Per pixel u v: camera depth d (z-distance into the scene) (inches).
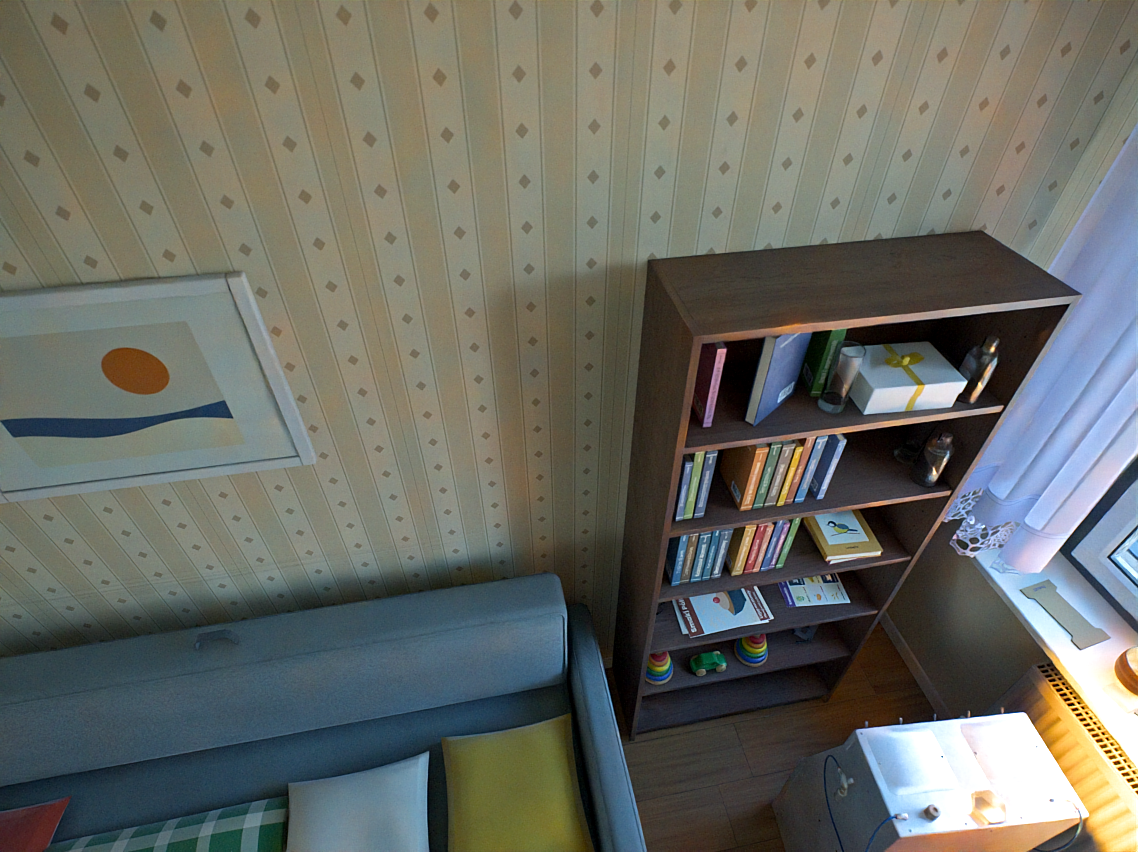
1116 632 67.27
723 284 48.67
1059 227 57.75
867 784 58.64
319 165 42.45
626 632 82.78
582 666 74.73
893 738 59.76
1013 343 53.45
